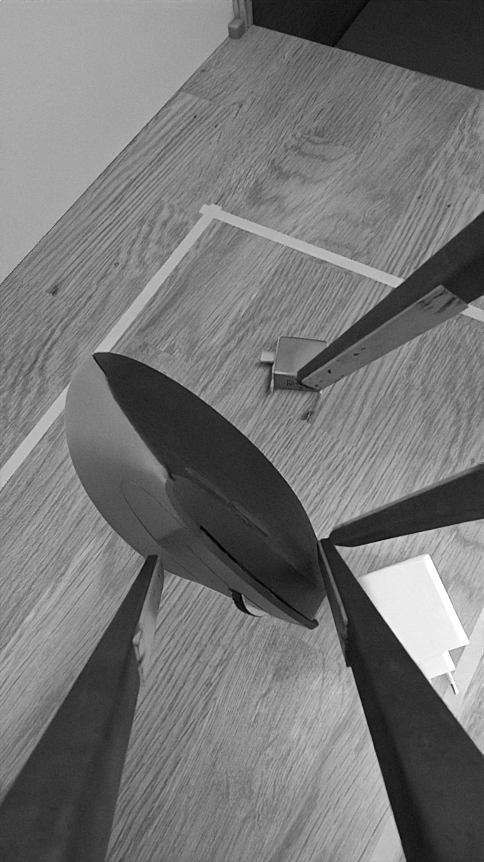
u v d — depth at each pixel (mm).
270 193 706
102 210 717
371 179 702
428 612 468
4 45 547
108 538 542
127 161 750
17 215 656
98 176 741
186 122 772
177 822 443
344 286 639
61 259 690
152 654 496
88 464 202
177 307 646
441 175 695
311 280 646
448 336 602
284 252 666
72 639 507
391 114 746
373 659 130
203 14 773
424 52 1894
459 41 1903
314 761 453
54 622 514
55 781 104
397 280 636
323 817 437
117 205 719
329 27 1848
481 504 124
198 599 512
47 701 487
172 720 473
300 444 565
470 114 734
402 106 750
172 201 714
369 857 424
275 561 169
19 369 629
